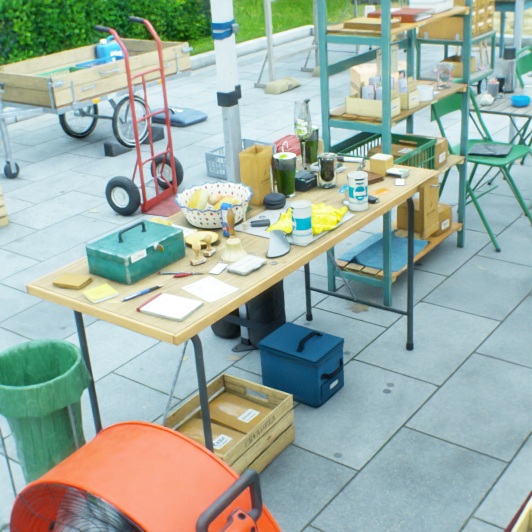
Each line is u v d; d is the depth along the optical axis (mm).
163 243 2483
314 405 3066
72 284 2402
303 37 10755
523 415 2956
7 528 2577
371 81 3659
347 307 3798
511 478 2650
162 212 5078
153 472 1612
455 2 6684
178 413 2787
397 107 3507
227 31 2991
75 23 8696
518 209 4783
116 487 1571
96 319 3840
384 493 2622
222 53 3011
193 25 10194
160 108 7315
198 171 5814
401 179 3110
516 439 2832
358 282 4031
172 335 2117
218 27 2971
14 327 3817
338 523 2511
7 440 3005
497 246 4248
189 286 2373
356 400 3107
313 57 9497
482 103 4609
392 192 2995
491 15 7070
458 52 8452
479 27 6904
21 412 2141
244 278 2402
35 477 2285
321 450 2843
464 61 3941
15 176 5929
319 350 3048
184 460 1650
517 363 3274
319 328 3633
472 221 4658
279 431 2798
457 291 3878
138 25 9466
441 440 2853
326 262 4269
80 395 2215
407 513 2532
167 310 2224
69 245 4696
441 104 4348
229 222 2493
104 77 5984
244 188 2869
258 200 2944
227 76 3047
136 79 6240
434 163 3875
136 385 3296
